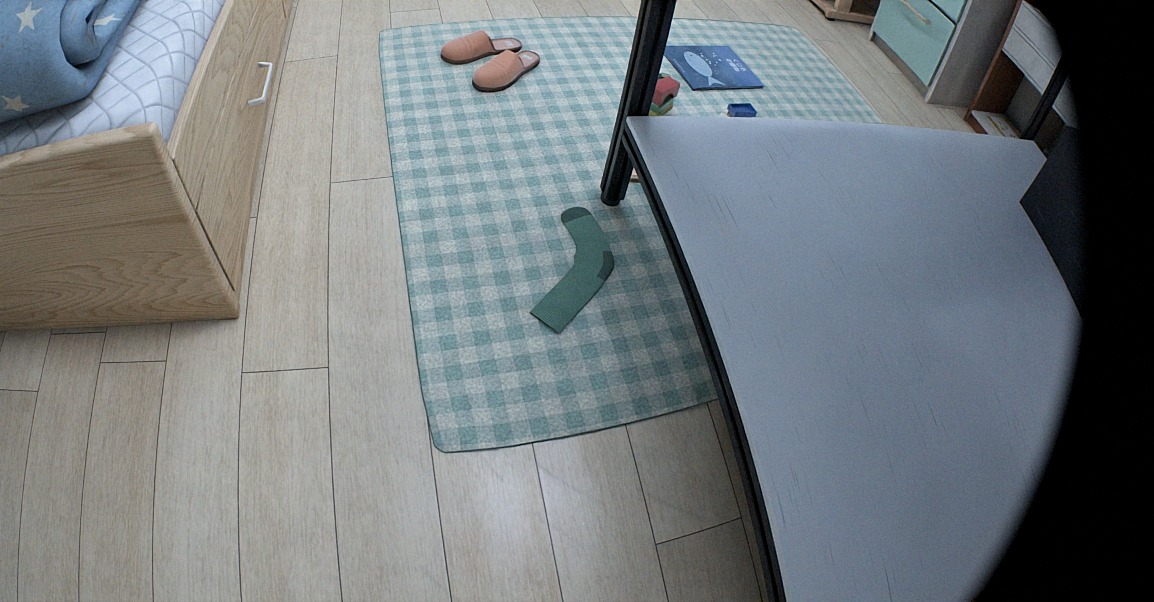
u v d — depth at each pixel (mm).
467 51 1403
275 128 1265
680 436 808
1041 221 771
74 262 763
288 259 1023
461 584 670
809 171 863
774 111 1351
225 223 904
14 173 605
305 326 933
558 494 756
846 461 535
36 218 677
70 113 654
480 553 700
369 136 1243
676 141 895
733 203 807
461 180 1150
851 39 1730
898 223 790
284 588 652
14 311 835
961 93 1465
